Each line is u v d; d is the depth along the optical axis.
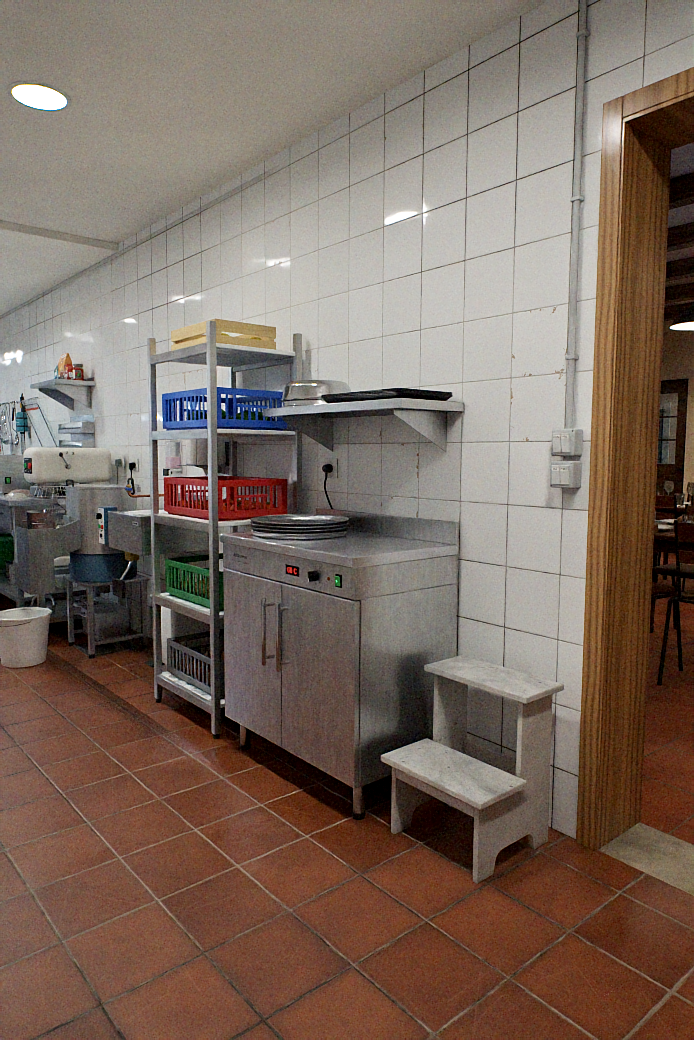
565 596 2.154
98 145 3.093
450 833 2.206
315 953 1.674
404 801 2.216
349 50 2.353
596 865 2.039
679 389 9.010
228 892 1.904
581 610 2.115
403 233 2.594
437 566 2.388
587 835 2.128
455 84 2.370
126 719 3.131
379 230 2.690
